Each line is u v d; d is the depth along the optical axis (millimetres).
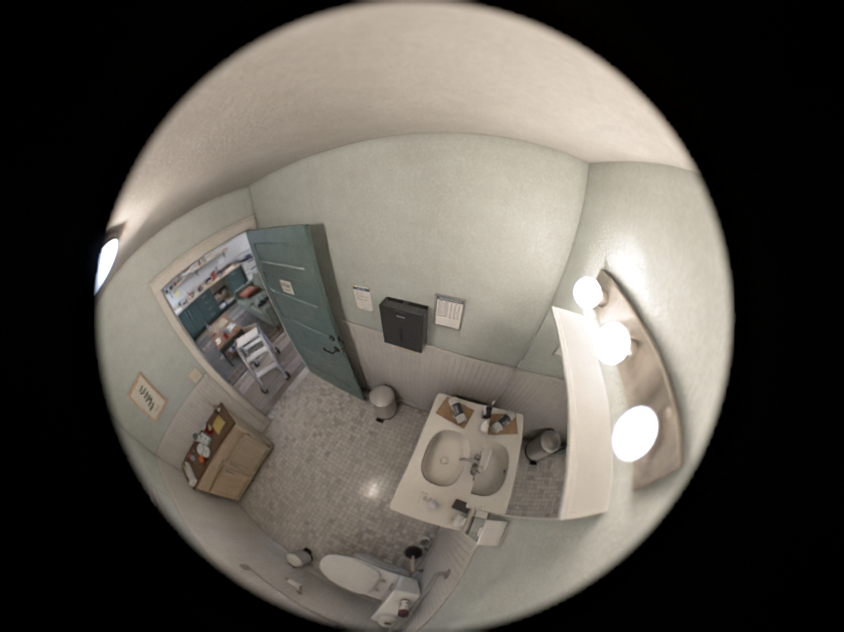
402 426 2007
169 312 654
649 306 199
